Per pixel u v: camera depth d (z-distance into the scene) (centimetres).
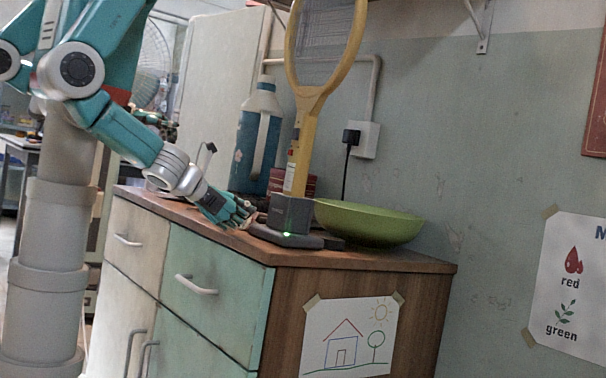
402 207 137.7
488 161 120.2
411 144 137.8
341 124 158.9
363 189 149.0
